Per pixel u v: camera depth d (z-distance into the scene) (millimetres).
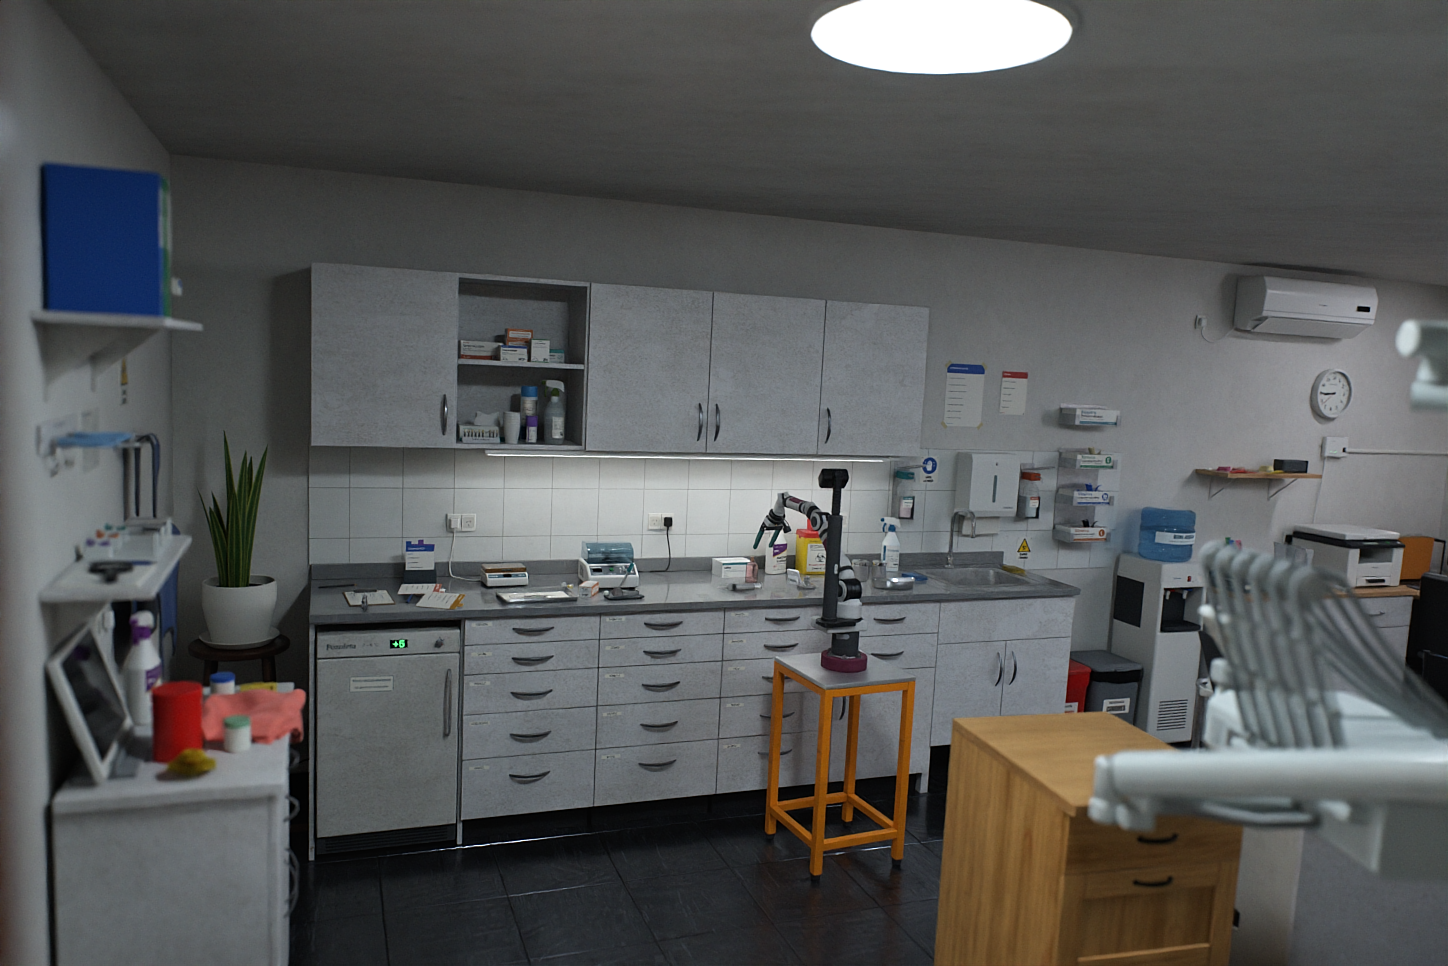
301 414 4077
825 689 3694
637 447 4218
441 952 3221
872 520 5000
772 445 4421
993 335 5111
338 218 4034
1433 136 2658
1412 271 5515
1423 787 1478
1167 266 5420
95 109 2583
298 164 3904
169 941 2244
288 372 4042
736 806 4365
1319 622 1873
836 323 4452
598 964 3198
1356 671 1945
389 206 4092
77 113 2396
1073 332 5271
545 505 4446
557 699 3976
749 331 4321
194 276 3890
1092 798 1958
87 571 2271
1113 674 5205
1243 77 2237
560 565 4480
